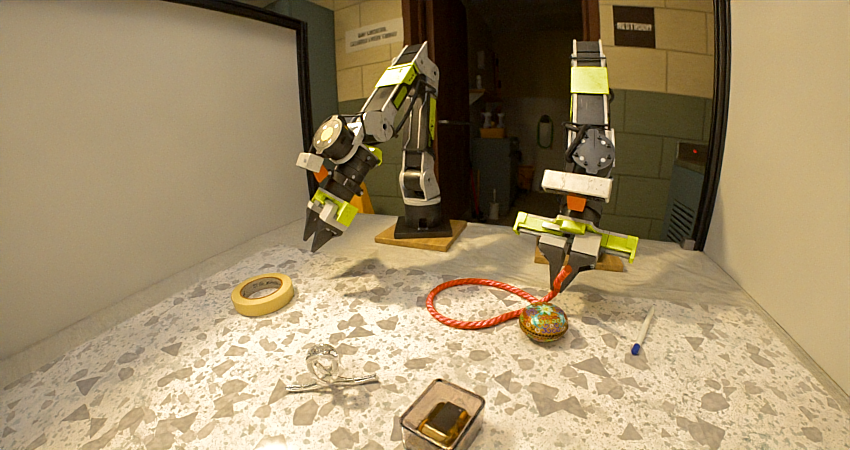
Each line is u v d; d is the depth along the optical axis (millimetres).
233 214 713
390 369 325
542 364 315
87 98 334
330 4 1506
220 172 660
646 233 1226
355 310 445
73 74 299
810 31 197
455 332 388
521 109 4274
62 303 320
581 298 439
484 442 226
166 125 503
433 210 708
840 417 125
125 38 370
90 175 365
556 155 4279
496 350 347
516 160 3733
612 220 1285
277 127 820
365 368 326
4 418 142
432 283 520
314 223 530
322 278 547
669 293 418
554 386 280
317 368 323
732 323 308
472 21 2956
